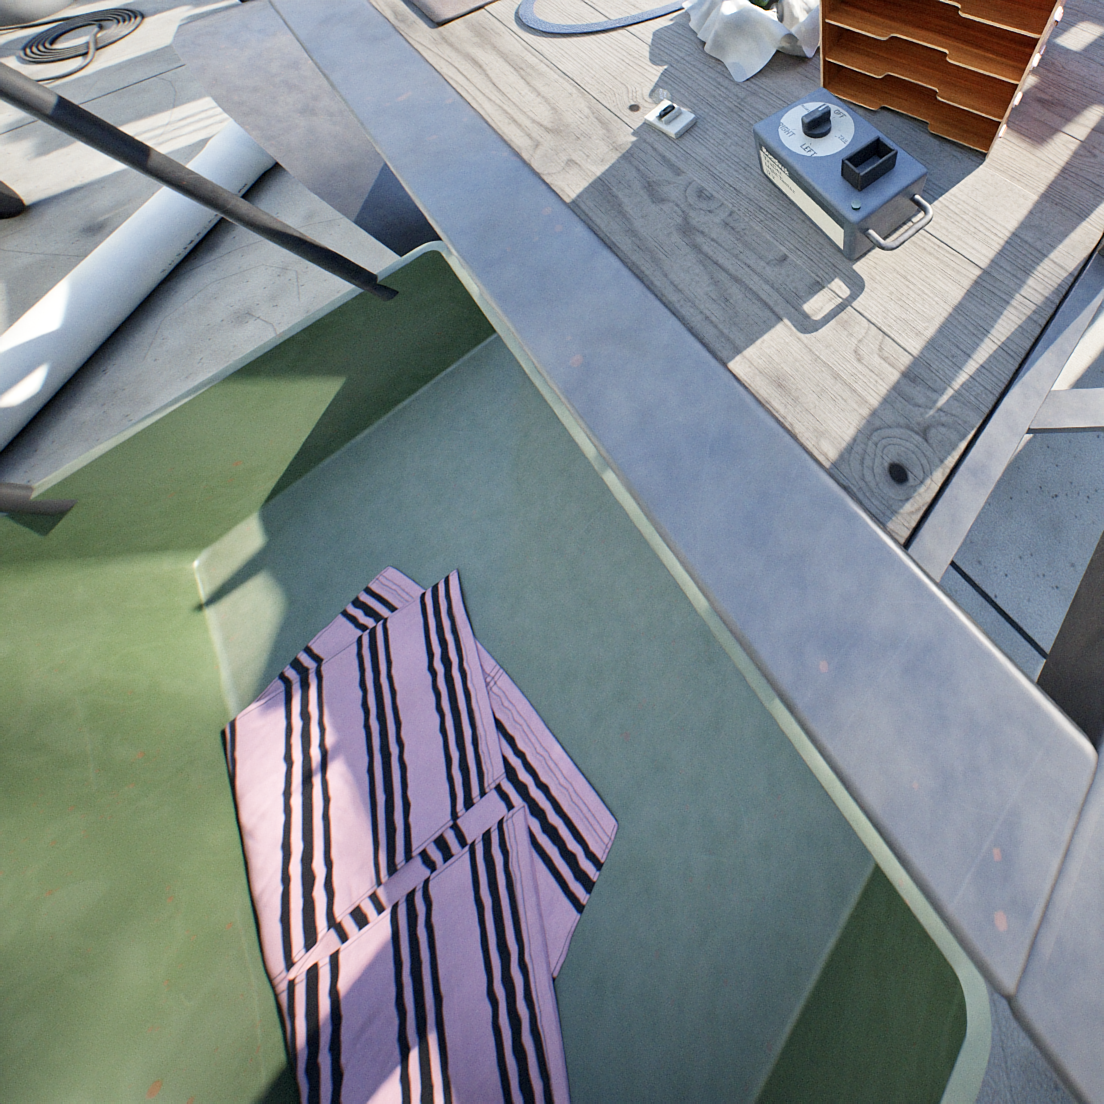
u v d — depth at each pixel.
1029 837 0.077
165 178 0.370
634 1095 0.339
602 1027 0.356
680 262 0.490
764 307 0.459
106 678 0.412
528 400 0.626
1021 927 0.072
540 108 0.634
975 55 0.491
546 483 0.569
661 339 0.127
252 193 1.193
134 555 0.480
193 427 0.459
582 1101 0.338
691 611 0.497
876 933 0.347
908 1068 0.261
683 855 0.403
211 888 0.371
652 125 0.604
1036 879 0.074
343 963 0.366
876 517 0.357
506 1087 0.340
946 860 0.075
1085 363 0.914
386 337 0.559
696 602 0.353
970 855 0.076
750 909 0.386
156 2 1.741
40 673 0.386
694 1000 0.362
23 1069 0.274
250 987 0.351
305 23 0.220
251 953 0.363
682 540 0.101
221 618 0.498
